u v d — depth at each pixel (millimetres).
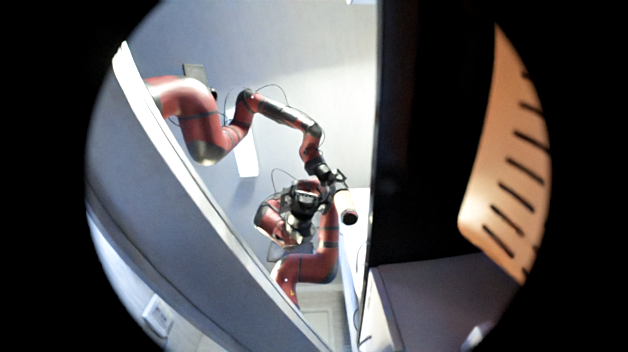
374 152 358
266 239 2384
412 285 403
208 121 639
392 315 351
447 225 418
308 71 1654
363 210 1444
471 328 300
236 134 890
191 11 1415
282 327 639
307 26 1512
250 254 495
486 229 429
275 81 1680
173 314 1758
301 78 1676
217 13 1440
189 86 582
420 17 261
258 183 2074
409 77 296
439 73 293
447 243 440
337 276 2682
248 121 1042
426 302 364
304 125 904
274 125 1833
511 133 189
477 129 331
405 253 447
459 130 332
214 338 612
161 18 1409
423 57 284
